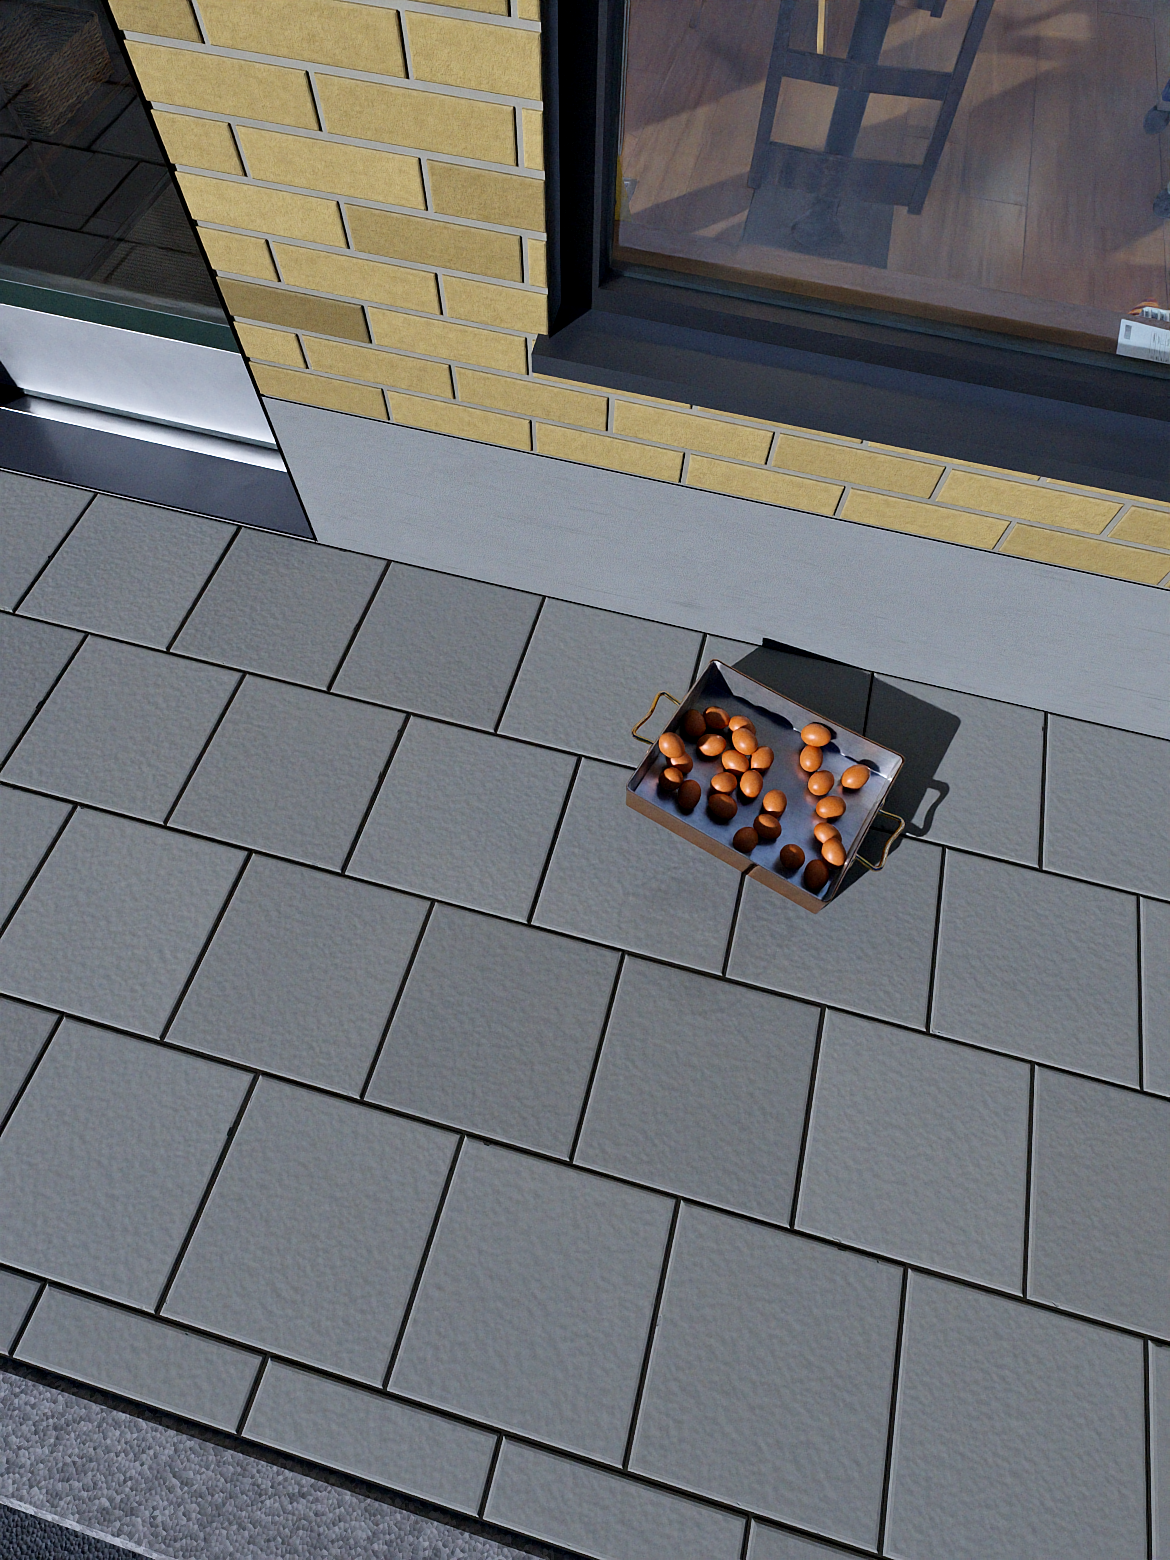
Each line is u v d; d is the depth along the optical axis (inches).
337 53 38.92
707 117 102.42
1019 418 46.52
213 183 46.19
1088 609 56.41
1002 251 92.05
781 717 65.01
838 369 47.71
